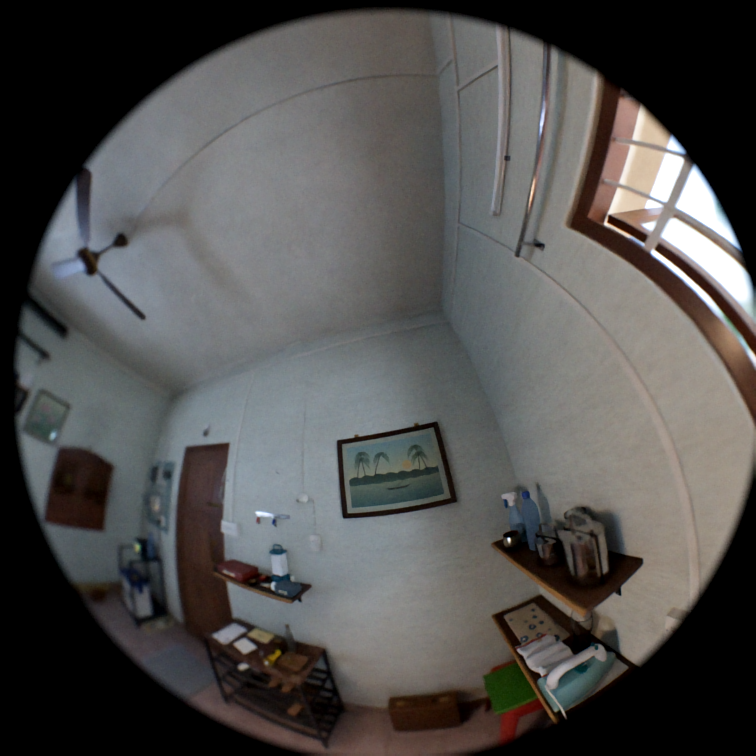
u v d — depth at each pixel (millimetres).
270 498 887
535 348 533
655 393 135
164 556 545
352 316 1478
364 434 1035
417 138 429
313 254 957
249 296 1070
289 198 617
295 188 579
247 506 863
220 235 632
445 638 369
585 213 177
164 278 632
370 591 574
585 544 184
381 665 294
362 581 608
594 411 311
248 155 332
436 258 1110
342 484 880
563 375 421
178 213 380
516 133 160
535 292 452
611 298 203
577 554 188
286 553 702
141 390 1235
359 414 1107
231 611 423
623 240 126
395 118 331
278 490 912
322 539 746
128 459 847
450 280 1130
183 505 866
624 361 203
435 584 560
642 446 161
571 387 393
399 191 697
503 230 469
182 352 1245
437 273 1221
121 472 694
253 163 380
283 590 472
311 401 1213
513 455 785
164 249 487
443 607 481
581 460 355
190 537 709
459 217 698
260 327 1344
